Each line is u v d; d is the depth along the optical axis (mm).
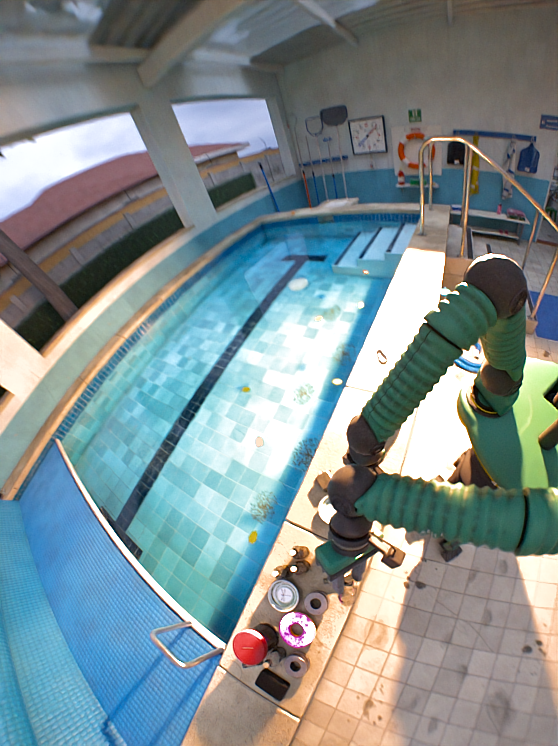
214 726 306
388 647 910
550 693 535
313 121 2906
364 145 3038
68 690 313
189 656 494
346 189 3848
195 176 2105
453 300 292
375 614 1041
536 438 514
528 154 2224
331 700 746
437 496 240
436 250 1582
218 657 498
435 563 1160
